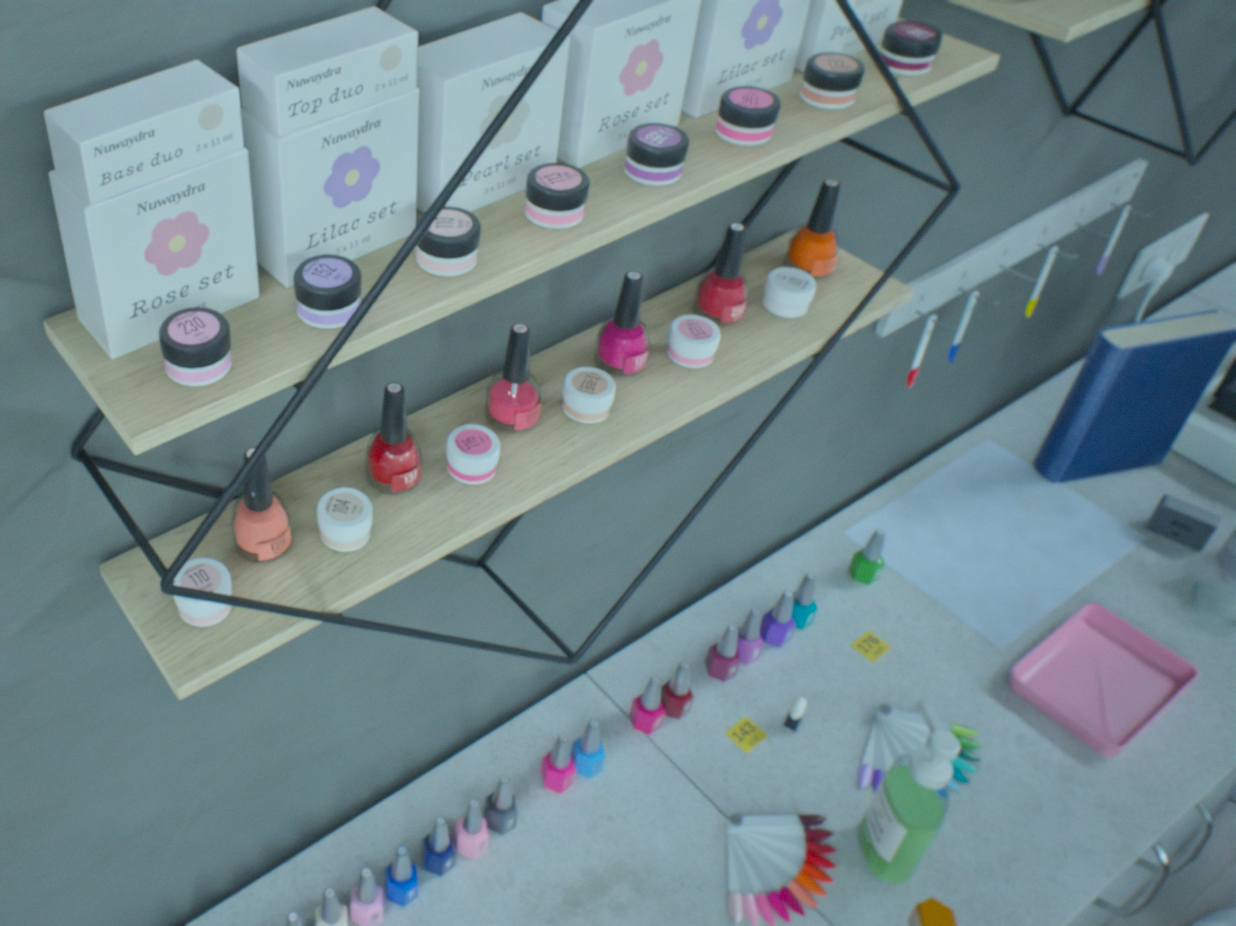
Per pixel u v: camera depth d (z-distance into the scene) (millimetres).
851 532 1475
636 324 905
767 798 1208
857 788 1211
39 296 668
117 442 763
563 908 1132
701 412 900
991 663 1318
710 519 1330
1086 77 1249
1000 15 935
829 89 797
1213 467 1509
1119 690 1278
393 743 1201
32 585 791
